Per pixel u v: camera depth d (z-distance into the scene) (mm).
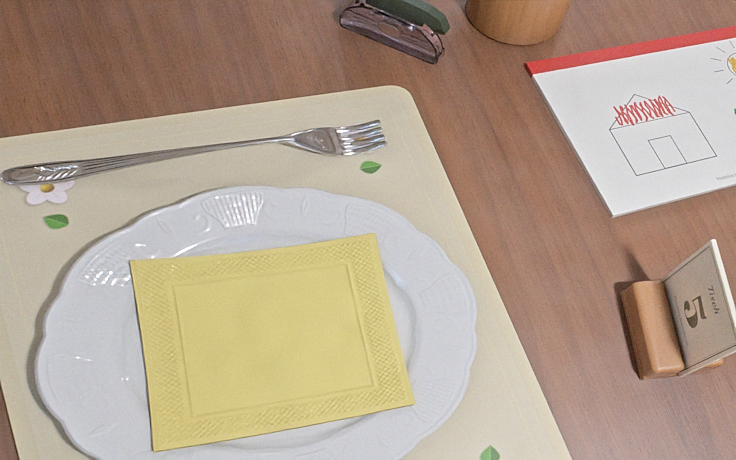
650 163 633
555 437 530
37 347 471
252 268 513
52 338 458
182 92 562
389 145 581
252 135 557
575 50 665
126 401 461
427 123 602
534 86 640
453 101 615
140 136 536
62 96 539
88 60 553
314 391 493
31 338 472
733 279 618
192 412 470
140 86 555
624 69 663
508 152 610
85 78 548
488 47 643
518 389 535
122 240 489
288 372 494
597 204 613
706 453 557
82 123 535
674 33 700
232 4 599
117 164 518
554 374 551
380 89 597
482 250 574
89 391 455
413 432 489
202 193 512
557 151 622
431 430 491
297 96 583
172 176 531
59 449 454
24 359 467
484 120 616
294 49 598
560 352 559
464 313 527
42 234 496
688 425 562
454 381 508
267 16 603
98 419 450
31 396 461
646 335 550
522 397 534
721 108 673
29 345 471
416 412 497
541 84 635
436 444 508
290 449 475
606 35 679
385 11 588
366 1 584
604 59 661
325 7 619
